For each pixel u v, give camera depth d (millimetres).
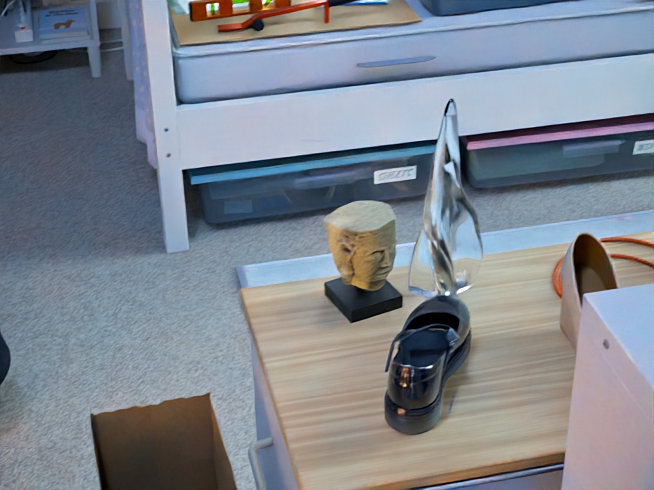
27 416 2215
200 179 2653
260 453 1811
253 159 2635
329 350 1575
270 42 2575
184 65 2544
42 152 3131
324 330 1614
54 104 3384
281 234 2758
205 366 2336
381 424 1446
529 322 1622
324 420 1454
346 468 1381
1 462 2108
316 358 1561
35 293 2564
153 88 2486
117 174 3020
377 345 1583
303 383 1516
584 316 1159
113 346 2397
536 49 2715
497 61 2707
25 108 3364
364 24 2616
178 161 2583
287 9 2593
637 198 2876
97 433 1677
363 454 1401
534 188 2926
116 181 2989
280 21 2639
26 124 3276
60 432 2175
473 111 2701
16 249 2719
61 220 2828
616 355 1098
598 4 2725
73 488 2049
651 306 1136
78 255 2693
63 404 2243
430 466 1382
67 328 2452
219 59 2554
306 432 1436
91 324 2463
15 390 2281
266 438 1646
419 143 2769
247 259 2668
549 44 2716
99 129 3242
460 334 1514
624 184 2937
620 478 1126
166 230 2661
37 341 2415
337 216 1612
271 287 1705
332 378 1524
